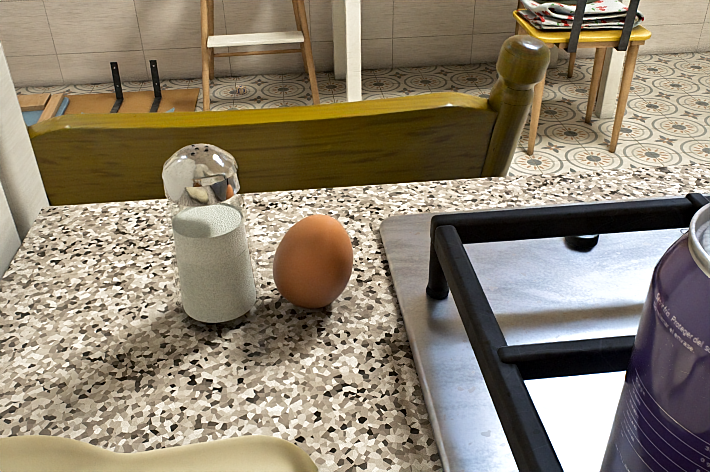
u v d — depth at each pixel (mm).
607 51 2685
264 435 252
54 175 584
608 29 2322
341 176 601
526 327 316
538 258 364
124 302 347
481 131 606
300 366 305
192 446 246
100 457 240
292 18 3210
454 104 578
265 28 3221
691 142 2595
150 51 3222
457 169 629
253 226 408
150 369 305
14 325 333
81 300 349
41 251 389
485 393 281
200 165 288
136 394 292
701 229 181
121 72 3260
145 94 3116
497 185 446
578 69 3325
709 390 161
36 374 304
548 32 2304
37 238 401
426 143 597
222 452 247
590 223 321
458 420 269
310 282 313
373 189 445
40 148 564
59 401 290
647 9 3371
